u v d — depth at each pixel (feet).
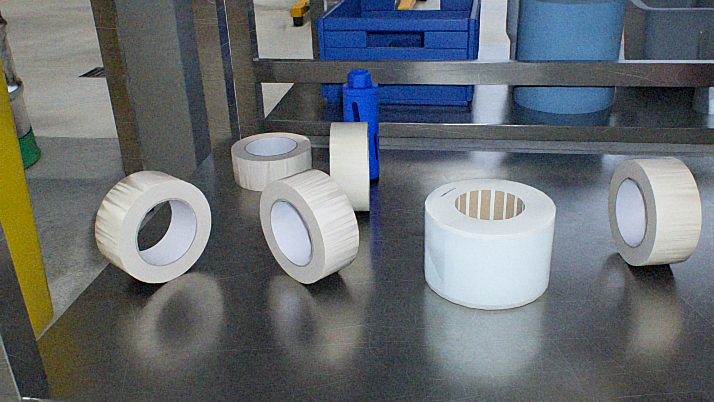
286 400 1.978
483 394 1.975
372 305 2.396
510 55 4.973
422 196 3.182
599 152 5.312
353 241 2.426
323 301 2.428
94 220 4.528
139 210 2.399
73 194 4.914
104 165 5.395
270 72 4.020
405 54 4.265
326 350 2.179
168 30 3.656
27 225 3.237
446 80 3.884
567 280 2.501
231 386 2.040
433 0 11.682
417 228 2.900
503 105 4.356
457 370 2.072
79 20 11.008
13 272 1.930
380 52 4.288
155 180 2.457
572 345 2.163
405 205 3.102
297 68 3.984
